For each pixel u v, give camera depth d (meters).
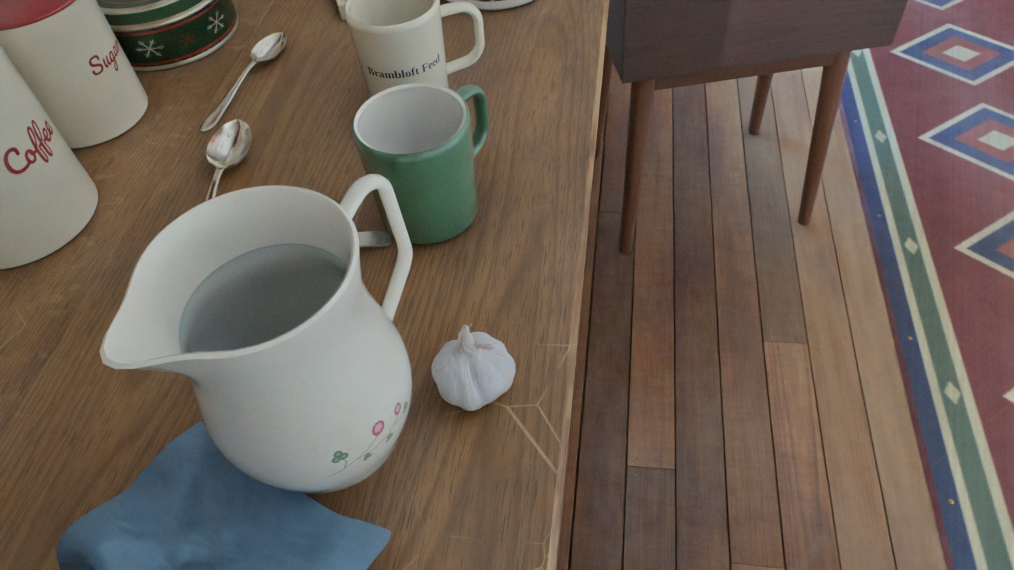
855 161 1.697
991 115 1.770
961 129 1.744
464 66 0.673
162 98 0.709
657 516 1.199
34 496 0.452
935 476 1.210
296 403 0.350
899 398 1.310
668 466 1.253
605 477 1.246
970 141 1.716
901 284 1.464
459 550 0.416
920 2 2.095
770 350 1.389
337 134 0.659
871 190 1.633
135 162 0.650
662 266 1.534
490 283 0.540
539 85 0.689
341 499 0.440
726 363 1.376
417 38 0.608
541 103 0.671
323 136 0.659
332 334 0.336
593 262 1.553
